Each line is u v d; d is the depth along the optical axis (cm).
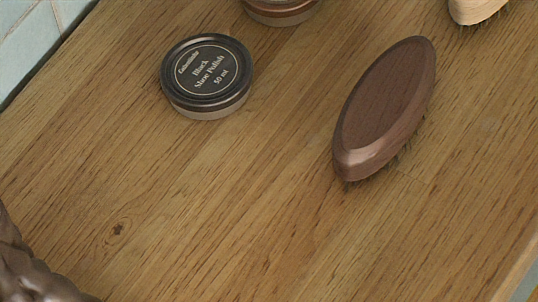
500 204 105.4
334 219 107.8
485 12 111.9
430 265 103.9
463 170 107.7
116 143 116.3
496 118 109.7
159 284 108.0
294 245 107.3
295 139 112.7
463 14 111.9
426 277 103.4
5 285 94.0
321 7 119.6
